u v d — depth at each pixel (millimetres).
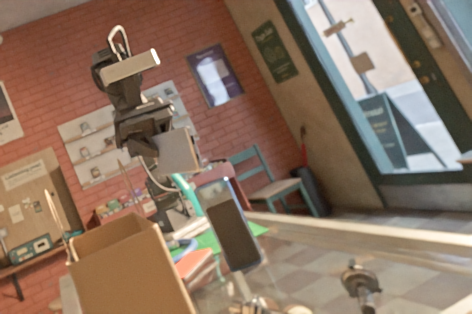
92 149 4174
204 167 4110
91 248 655
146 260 459
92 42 4448
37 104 4243
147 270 457
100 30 4487
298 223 970
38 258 3522
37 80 4301
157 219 1388
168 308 450
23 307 3811
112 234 660
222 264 3656
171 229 1331
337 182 4011
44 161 4099
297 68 3943
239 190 3810
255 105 4455
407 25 2744
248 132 4381
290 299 2736
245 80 4505
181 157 623
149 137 695
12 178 4035
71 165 4136
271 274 3245
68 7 4477
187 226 1321
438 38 2563
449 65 2596
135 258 459
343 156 3798
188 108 4376
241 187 4097
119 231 661
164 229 1368
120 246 461
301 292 2764
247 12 4352
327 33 3358
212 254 962
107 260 458
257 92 4486
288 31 3869
